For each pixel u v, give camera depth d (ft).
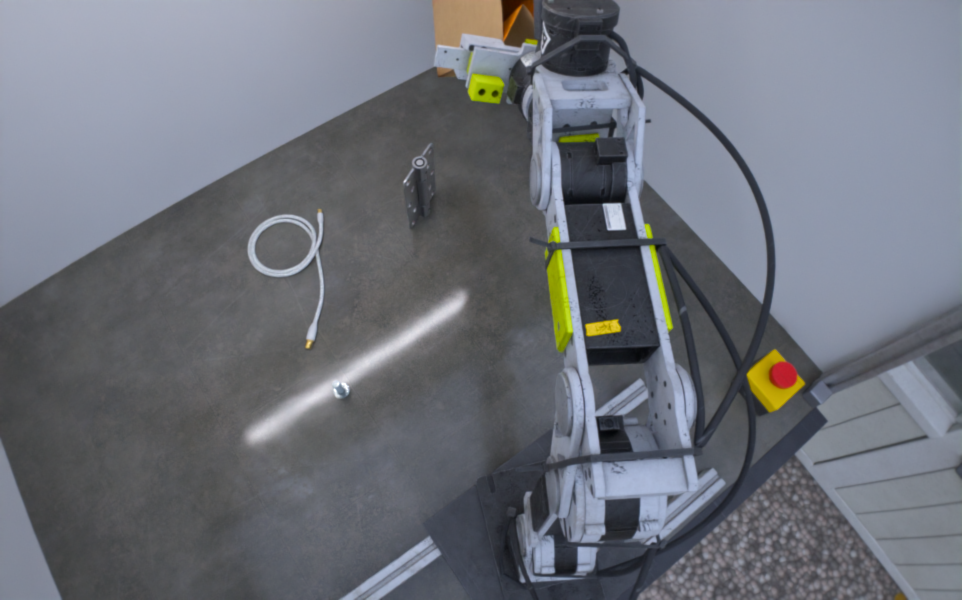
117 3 2.115
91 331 2.888
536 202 1.441
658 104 2.863
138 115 2.597
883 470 4.527
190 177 3.122
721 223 2.947
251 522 2.540
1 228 2.563
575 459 1.133
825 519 5.327
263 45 2.730
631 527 1.243
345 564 2.480
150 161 2.858
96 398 2.748
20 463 2.606
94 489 2.573
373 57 3.249
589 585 2.324
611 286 1.261
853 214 2.209
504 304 2.985
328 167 3.311
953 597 4.397
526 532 1.902
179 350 2.857
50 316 2.917
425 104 3.507
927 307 2.109
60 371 2.798
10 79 2.060
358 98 3.448
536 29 1.610
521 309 2.975
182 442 2.675
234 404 2.754
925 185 1.865
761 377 2.664
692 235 3.168
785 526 5.306
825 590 5.061
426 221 3.177
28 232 2.691
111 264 3.044
